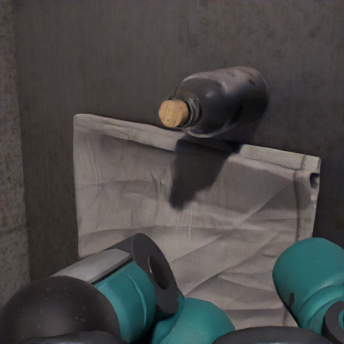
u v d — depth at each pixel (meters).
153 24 0.441
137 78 0.458
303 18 0.383
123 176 0.475
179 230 0.452
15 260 0.556
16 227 0.552
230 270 0.448
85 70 0.482
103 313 0.118
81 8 0.471
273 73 0.401
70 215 0.526
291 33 0.389
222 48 0.417
